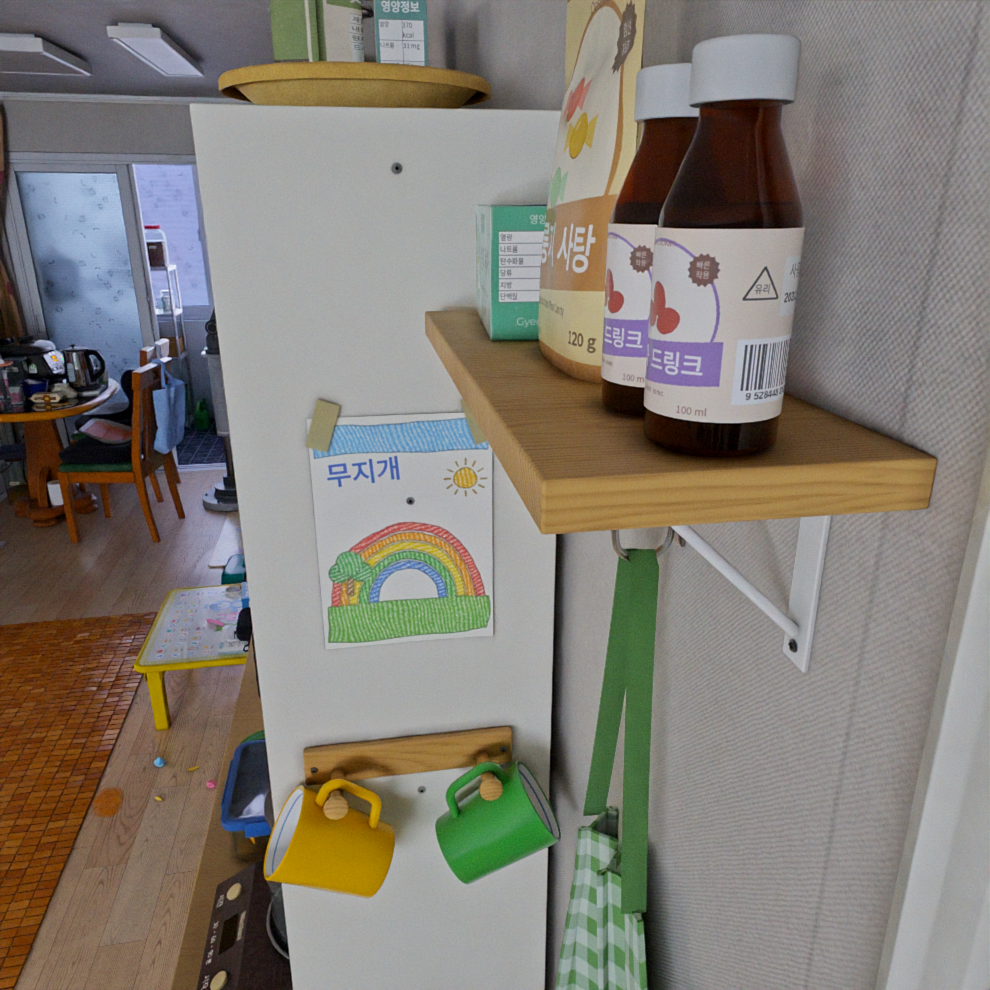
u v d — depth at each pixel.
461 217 0.612
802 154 0.326
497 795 0.712
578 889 0.593
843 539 0.313
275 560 0.680
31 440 4.609
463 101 0.790
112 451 4.188
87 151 4.810
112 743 2.751
